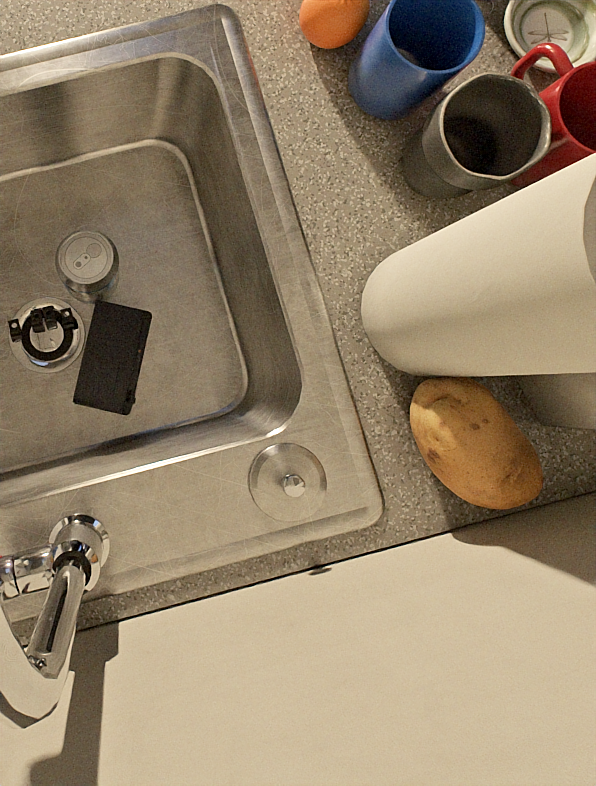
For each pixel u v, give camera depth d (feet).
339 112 1.969
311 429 1.845
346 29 1.851
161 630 1.658
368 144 1.956
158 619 1.739
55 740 1.249
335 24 1.839
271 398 2.119
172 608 1.794
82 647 1.681
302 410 1.852
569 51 1.959
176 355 2.437
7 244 2.491
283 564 1.808
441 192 1.831
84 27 2.004
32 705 0.783
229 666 1.367
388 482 1.834
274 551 1.806
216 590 1.800
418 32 1.884
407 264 1.631
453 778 0.878
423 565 1.638
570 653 1.096
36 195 2.514
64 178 2.522
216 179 2.226
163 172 2.524
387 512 1.824
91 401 2.280
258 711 1.167
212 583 1.802
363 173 1.945
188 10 1.999
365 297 1.869
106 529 1.808
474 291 1.289
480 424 1.604
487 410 1.615
